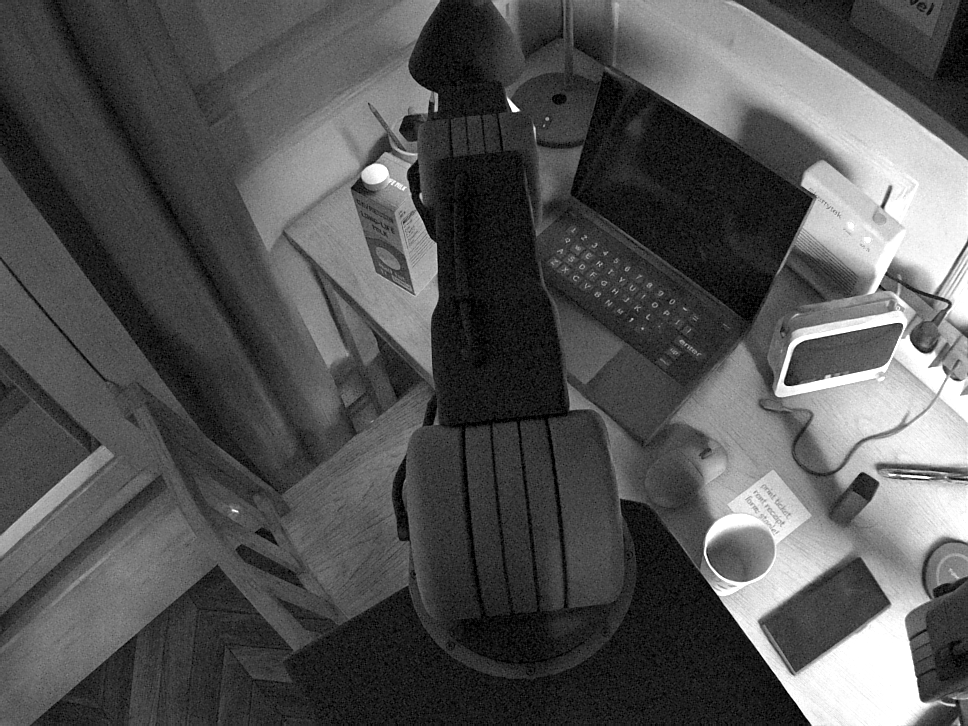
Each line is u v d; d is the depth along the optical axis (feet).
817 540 3.270
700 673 1.690
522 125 2.003
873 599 3.103
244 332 4.040
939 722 2.838
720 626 1.732
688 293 3.777
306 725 5.362
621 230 3.924
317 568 4.338
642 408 3.543
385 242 3.649
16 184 2.881
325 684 1.732
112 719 5.404
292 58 3.496
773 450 3.461
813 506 3.336
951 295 3.629
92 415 4.227
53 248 3.221
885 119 3.347
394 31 3.856
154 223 2.977
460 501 1.364
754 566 3.104
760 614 3.156
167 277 3.223
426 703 1.702
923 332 3.420
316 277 4.681
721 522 3.010
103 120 2.549
